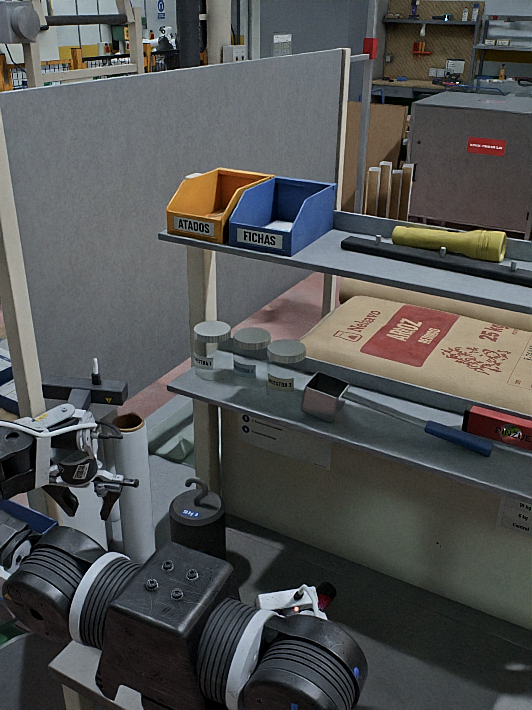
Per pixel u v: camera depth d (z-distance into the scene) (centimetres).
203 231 109.2
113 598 74.8
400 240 107.2
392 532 136.3
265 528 153.3
